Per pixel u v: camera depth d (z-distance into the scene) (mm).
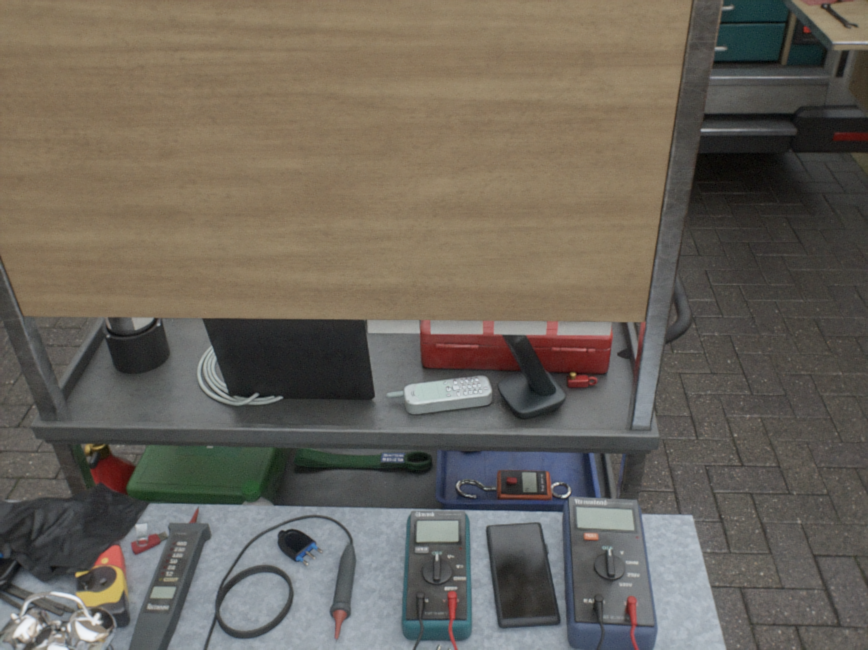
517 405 1264
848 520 2199
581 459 1685
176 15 908
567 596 1046
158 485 1542
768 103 3186
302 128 976
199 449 1613
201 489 1532
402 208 1030
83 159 1014
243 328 1207
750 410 2545
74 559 1118
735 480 2321
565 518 1137
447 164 993
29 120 988
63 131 994
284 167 1006
